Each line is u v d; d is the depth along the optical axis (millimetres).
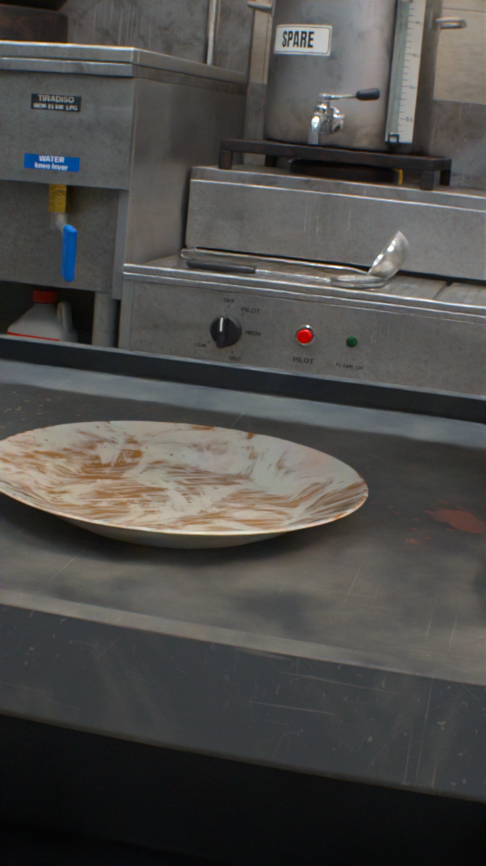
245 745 435
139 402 845
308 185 2296
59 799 925
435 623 507
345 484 628
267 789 891
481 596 542
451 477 729
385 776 426
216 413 834
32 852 894
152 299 2046
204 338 2039
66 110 2027
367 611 514
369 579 551
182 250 2229
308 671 423
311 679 424
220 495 633
